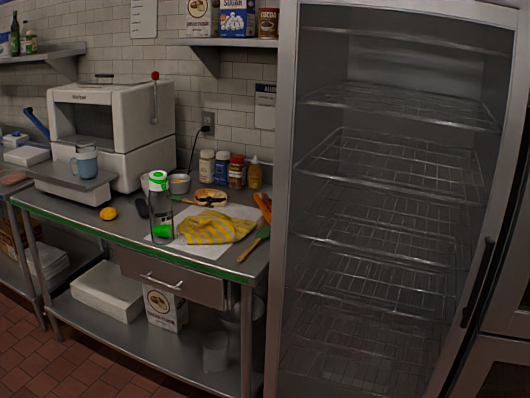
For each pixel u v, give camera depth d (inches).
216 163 71.87
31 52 80.72
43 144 89.85
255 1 65.10
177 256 51.56
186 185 69.04
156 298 71.55
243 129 74.75
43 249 90.07
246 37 60.51
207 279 51.11
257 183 71.15
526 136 34.05
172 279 53.80
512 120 31.44
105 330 72.02
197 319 77.71
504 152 32.71
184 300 73.22
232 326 71.04
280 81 39.19
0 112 105.51
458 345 41.09
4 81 100.11
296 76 38.56
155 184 50.42
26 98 97.72
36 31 88.15
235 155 70.88
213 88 74.21
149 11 73.45
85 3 79.06
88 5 78.92
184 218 60.14
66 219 59.25
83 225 57.79
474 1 29.21
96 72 84.20
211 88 74.37
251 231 58.24
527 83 29.70
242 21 59.17
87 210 62.03
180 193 69.03
